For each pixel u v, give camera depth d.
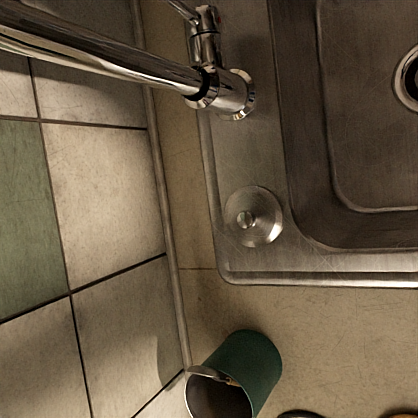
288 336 0.411
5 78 0.290
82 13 0.365
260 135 0.390
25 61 0.306
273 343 0.421
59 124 0.333
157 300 0.436
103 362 0.356
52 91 0.327
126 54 0.231
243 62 0.387
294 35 0.422
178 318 0.468
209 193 0.427
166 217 0.454
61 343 0.317
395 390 0.365
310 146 0.447
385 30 0.462
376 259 0.353
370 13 0.467
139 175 0.424
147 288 0.422
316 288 0.388
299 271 0.391
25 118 0.306
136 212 0.415
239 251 0.421
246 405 0.408
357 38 0.477
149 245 0.431
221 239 0.429
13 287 0.283
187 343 0.473
